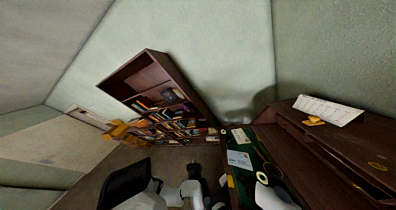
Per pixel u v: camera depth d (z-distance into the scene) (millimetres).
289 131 564
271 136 607
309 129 357
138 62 617
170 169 1225
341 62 340
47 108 1884
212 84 891
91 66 969
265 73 736
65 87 1327
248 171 490
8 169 1351
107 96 1323
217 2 503
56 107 1908
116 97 863
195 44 667
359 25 266
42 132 1657
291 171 426
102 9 582
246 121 1229
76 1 486
